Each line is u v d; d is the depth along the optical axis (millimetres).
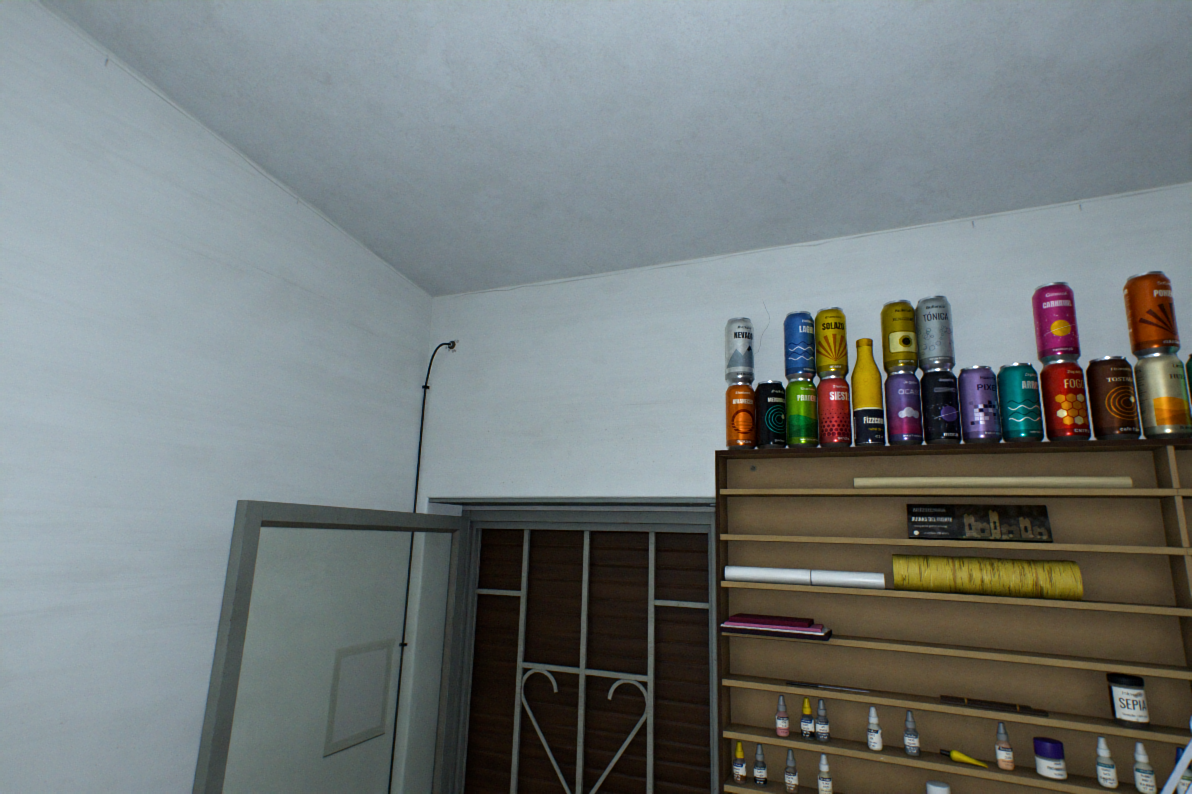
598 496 1686
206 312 1357
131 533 1205
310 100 1284
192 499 1308
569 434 1753
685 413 1636
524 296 1898
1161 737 1120
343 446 1669
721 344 1634
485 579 2031
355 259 1745
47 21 1140
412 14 1082
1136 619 1219
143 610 1217
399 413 1866
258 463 1445
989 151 1275
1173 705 1178
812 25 1044
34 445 1081
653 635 1771
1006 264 1419
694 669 1733
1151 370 1228
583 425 1741
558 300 1849
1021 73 1105
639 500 1643
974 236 1455
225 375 1386
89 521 1146
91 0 1118
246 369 1432
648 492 1634
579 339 1798
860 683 1368
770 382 1499
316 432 1594
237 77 1246
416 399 1936
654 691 1751
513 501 1785
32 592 1070
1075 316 1301
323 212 1643
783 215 1507
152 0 1105
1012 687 1269
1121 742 1195
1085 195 1377
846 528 1435
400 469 1857
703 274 1690
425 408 1960
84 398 1149
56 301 1120
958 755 1241
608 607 1858
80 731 1122
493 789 1893
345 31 1125
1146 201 1344
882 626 1372
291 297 1550
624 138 1310
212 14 1119
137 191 1250
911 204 1439
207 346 1354
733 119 1241
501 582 2007
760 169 1366
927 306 1393
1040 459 1322
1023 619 1282
